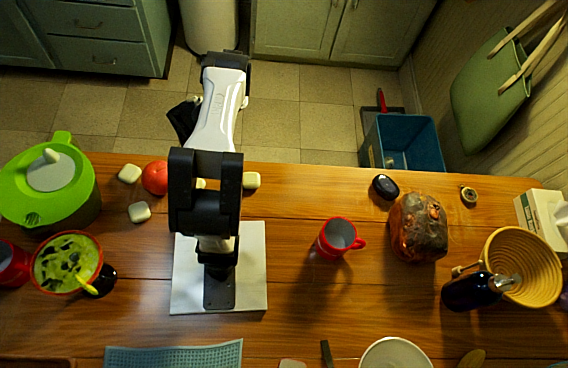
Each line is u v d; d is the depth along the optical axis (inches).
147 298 31.92
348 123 79.39
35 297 30.90
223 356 30.64
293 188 38.20
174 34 82.67
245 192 37.35
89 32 62.55
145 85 77.27
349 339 32.47
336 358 31.73
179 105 27.86
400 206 35.34
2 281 28.97
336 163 74.67
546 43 41.21
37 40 64.15
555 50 42.96
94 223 34.17
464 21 62.05
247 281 33.00
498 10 53.48
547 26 44.33
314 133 77.19
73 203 29.35
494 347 33.69
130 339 30.40
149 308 31.59
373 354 31.26
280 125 77.03
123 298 31.69
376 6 69.68
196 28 74.89
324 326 32.69
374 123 67.17
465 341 33.60
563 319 35.63
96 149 69.59
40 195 29.50
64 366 28.76
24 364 28.49
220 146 18.28
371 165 68.44
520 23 48.89
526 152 46.59
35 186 29.83
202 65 23.38
